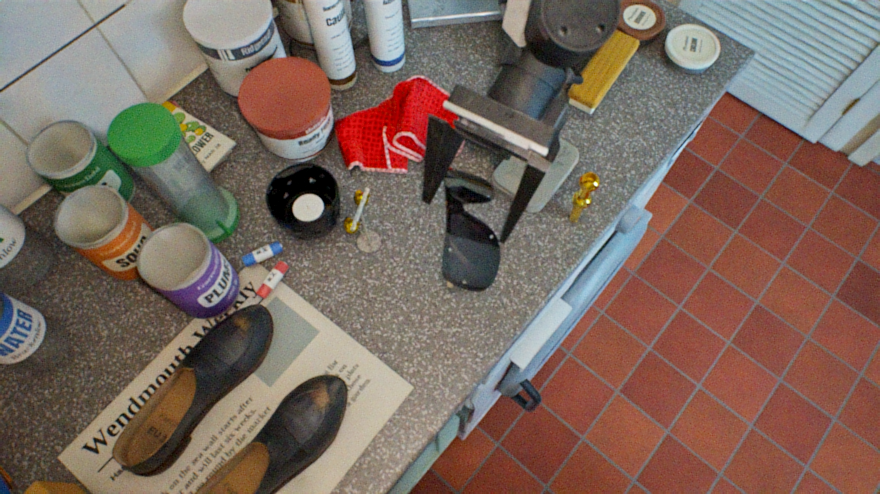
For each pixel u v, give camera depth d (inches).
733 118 76.57
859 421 61.24
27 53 26.30
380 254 29.77
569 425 61.13
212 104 33.51
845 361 63.77
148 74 31.94
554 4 17.38
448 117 32.28
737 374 63.20
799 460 59.75
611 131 32.76
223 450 25.94
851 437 60.59
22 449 26.01
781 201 71.65
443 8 35.57
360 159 31.16
